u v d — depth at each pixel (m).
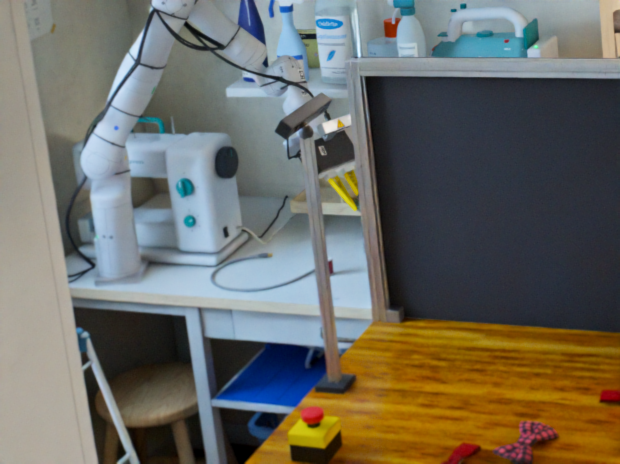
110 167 3.366
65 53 3.706
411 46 3.447
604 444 2.474
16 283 1.121
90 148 3.359
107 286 3.430
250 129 3.935
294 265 3.451
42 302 1.152
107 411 3.487
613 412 2.577
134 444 3.979
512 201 2.894
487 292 2.961
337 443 2.533
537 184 2.866
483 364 2.804
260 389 3.416
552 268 2.897
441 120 2.907
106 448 3.524
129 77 3.314
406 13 3.448
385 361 2.855
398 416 2.637
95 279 3.437
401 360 2.853
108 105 3.302
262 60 3.380
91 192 3.430
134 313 3.989
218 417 3.434
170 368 3.684
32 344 1.139
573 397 2.644
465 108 2.882
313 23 3.794
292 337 3.288
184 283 3.406
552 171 2.848
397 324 3.014
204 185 3.446
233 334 3.344
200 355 3.379
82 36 3.777
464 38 3.498
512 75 2.798
